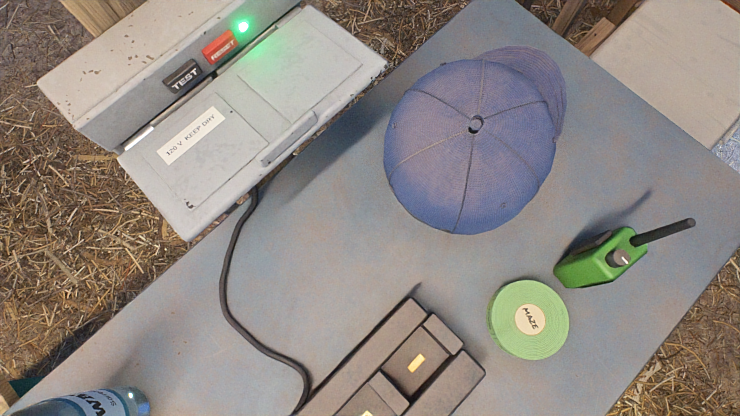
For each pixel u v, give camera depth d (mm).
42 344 1398
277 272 514
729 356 1388
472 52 595
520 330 471
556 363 486
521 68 551
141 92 295
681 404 1350
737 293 1441
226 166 293
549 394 478
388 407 459
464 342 492
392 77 585
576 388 479
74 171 1559
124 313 501
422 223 530
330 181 545
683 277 512
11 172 1558
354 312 501
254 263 517
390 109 572
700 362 1383
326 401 431
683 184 544
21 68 1673
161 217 1512
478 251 521
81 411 370
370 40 1707
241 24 318
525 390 479
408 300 459
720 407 1347
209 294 507
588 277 441
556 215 533
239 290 508
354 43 323
